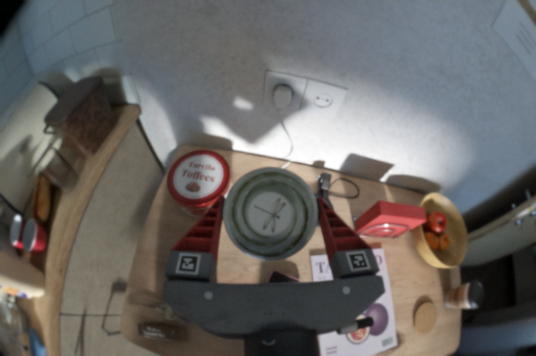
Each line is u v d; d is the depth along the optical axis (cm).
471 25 16.4
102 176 36.8
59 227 23.2
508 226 48.4
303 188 20.8
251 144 56.0
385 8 20.7
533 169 37.3
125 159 45.6
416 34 23.1
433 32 21.4
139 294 34.5
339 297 12.3
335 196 56.2
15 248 13.7
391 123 42.5
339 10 23.1
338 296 12.3
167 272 12.6
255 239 20.9
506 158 39.5
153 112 46.4
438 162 50.1
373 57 29.6
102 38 22.6
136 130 47.6
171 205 46.5
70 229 25.1
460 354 87.2
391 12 21.1
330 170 62.1
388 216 41.2
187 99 42.7
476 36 17.6
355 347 36.9
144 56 30.7
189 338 32.8
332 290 12.7
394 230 47.7
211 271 13.9
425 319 41.5
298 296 12.1
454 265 42.7
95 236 35.6
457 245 50.1
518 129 29.2
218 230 17.4
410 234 54.5
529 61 13.2
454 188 59.3
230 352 33.2
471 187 56.6
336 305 11.8
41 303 13.7
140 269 37.4
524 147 32.6
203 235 16.9
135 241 56.0
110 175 40.1
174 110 45.9
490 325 69.8
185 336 32.1
